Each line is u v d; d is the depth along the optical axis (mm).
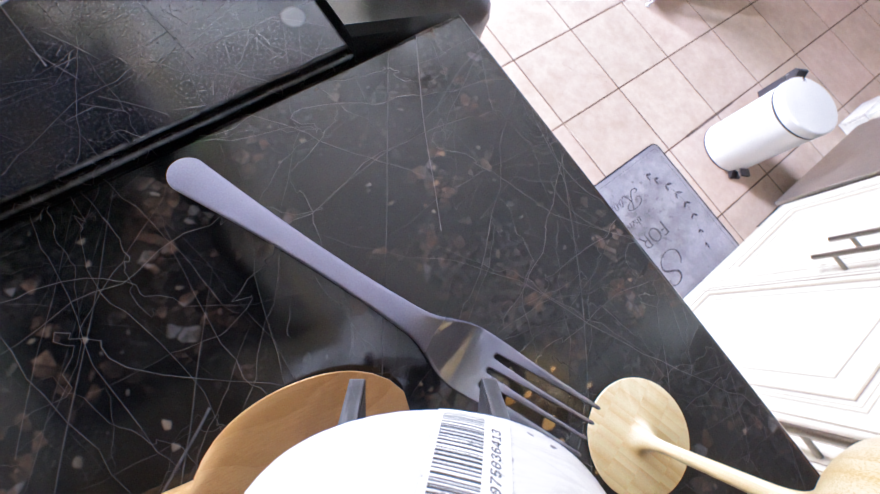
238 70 160
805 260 837
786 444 167
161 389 131
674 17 1528
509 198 174
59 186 141
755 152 1244
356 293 138
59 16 152
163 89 152
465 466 55
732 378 170
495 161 177
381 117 172
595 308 167
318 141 164
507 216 171
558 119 1301
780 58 1578
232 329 140
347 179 162
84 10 154
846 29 1704
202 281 142
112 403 128
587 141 1299
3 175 134
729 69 1509
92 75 148
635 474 149
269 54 164
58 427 124
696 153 1370
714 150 1347
